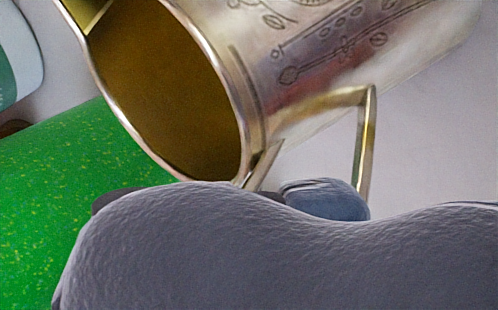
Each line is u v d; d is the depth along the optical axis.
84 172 0.495
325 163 0.451
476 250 0.178
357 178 0.326
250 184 0.318
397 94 0.399
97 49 0.356
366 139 0.331
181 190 0.204
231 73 0.309
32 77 0.574
